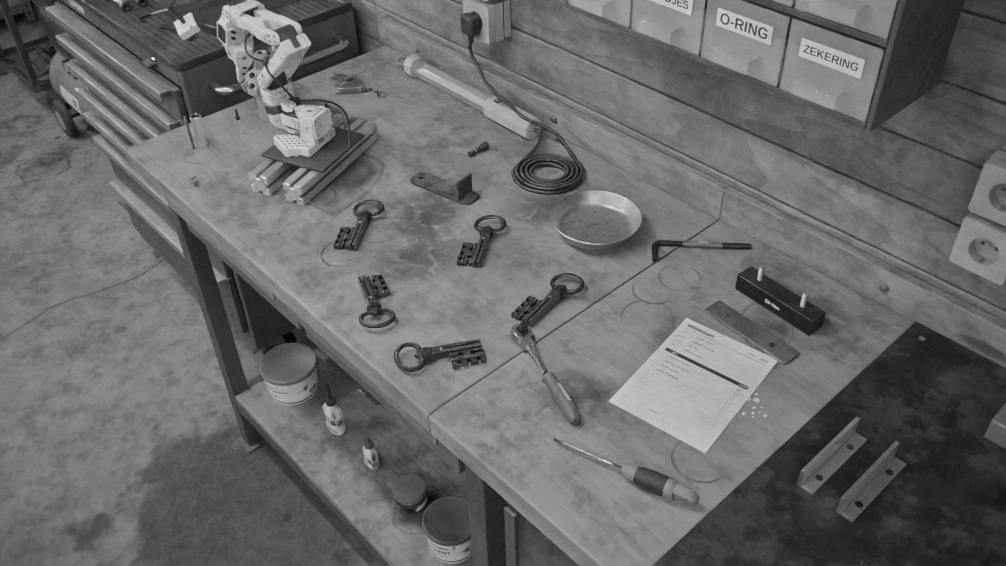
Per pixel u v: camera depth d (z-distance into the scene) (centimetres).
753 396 124.7
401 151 174.9
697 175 155.5
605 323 136.6
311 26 206.3
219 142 179.1
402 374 129.5
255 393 220.5
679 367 129.0
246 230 156.6
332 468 202.5
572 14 163.4
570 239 147.0
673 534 108.2
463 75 193.0
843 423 120.2
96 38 214.4
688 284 143.0
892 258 136.1
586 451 116.5
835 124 132.9
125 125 227.6
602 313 138.3
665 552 106.4
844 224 139.7
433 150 174.9
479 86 190.5
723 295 140.8
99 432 238.2
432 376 129.0
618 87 162.9
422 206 160.7
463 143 176.6
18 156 343.8
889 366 128.0
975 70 114.1
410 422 134.6
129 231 305.7
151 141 180.0
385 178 167.9
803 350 131.2
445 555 181.0
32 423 241.2
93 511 219.2
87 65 223.7
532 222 156.4
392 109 187.4
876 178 131.9
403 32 202.6
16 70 363.6
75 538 213.4
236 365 215.9
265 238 154.8
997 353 127.4
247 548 210.2
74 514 218.6
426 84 195.3
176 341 264.0
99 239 302.6
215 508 219.0
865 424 120.0
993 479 112.8
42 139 353.0
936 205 126.7
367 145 175.3
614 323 136.5
